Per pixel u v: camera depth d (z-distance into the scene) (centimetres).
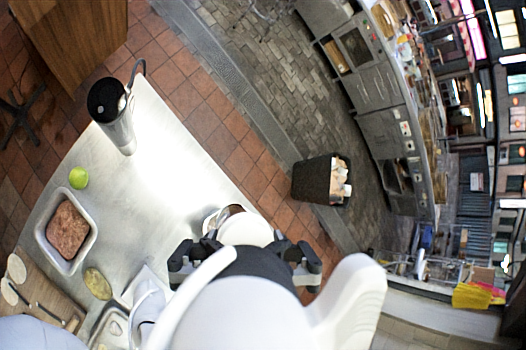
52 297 33.5
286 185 185.7
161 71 128.5
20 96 69.0
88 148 44.3
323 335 7.9
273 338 5.9
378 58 164.9
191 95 141.0
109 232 47.3
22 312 25.6
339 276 9.0
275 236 24.3
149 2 119.0
